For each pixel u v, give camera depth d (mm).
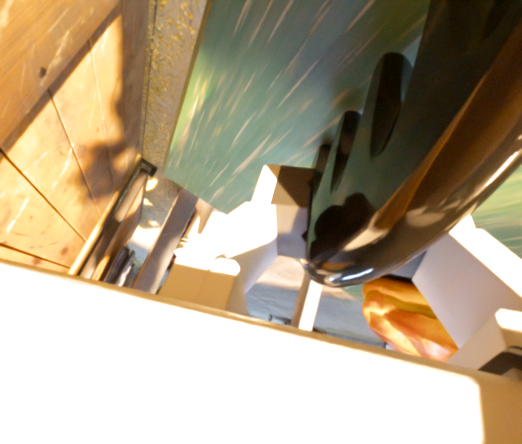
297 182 68
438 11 51
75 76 566
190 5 699
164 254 571
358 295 285
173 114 1119
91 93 669
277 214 65
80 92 617
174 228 590
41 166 606
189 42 794
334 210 67
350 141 88
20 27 351
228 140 151
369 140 61
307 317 701
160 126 1235
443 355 176
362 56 86
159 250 568
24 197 601
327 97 103
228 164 172
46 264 953
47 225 797
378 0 72
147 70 963
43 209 721
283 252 74
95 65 622
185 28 761
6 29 333
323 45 88
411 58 81
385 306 198
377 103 66
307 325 697
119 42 681
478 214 122
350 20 79
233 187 196
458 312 54
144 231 3408
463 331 54
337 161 84
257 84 111
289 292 2979
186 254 55
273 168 73
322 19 82
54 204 772
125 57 758
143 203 2201
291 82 104
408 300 188
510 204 110
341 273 55
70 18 434
